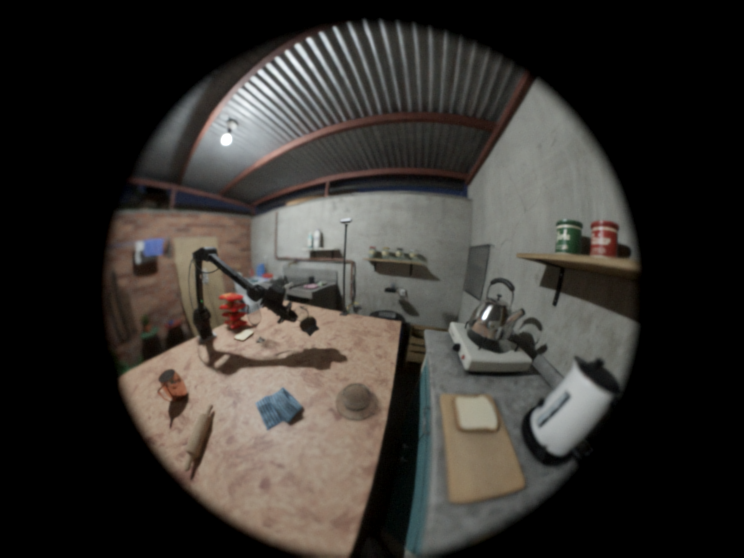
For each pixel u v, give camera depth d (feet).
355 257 5.573
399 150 3.417
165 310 2.603
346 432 1.008
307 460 0.672
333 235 5.600
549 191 0.877
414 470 0.889
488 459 0.396
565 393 0.316
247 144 2.299
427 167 4.063
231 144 2.005
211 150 1.767
